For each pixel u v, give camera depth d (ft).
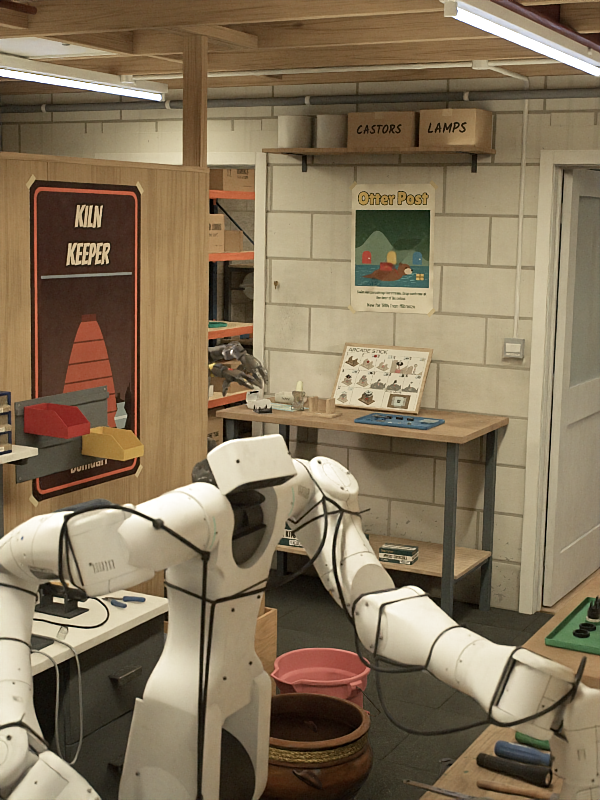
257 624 13.886
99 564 5.274
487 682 5.352
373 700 15.191
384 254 19.021
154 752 6.010
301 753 11.454
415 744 13.948
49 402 12.182
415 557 17.871
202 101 14.215
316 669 14.120
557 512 18.745
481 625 18.055
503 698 5.275
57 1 14.082
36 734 5.404
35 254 11.821
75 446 12.608
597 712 5.209
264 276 20.018
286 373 20.103
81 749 9.864
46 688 9.768
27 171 11.622
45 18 14.190
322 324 19.682
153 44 15.813
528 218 17.896
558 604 19.102
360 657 5.986
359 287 19.289
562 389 18.406
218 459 5.737
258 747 6.341
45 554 5.490
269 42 15.036
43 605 10.391
